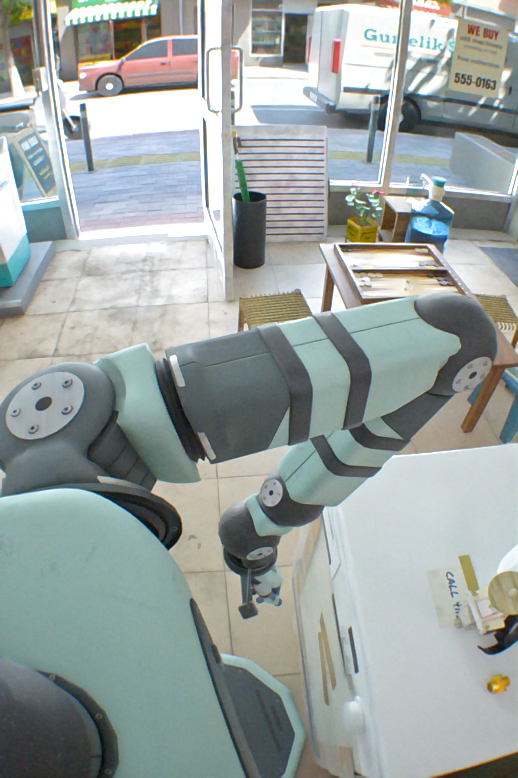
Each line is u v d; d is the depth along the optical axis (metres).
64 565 0.182
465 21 2.286
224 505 1.678
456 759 0.431
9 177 2.374
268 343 0.322
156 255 3.031
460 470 0.817
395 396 0.342
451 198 3.331
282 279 2.823
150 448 0.293
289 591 1.430
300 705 1.132
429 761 0.435
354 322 0.341
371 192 3.258
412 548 0.702
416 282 1.959
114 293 2.689
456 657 0.556
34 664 0.145
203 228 3.332
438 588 0.645
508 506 0.754
